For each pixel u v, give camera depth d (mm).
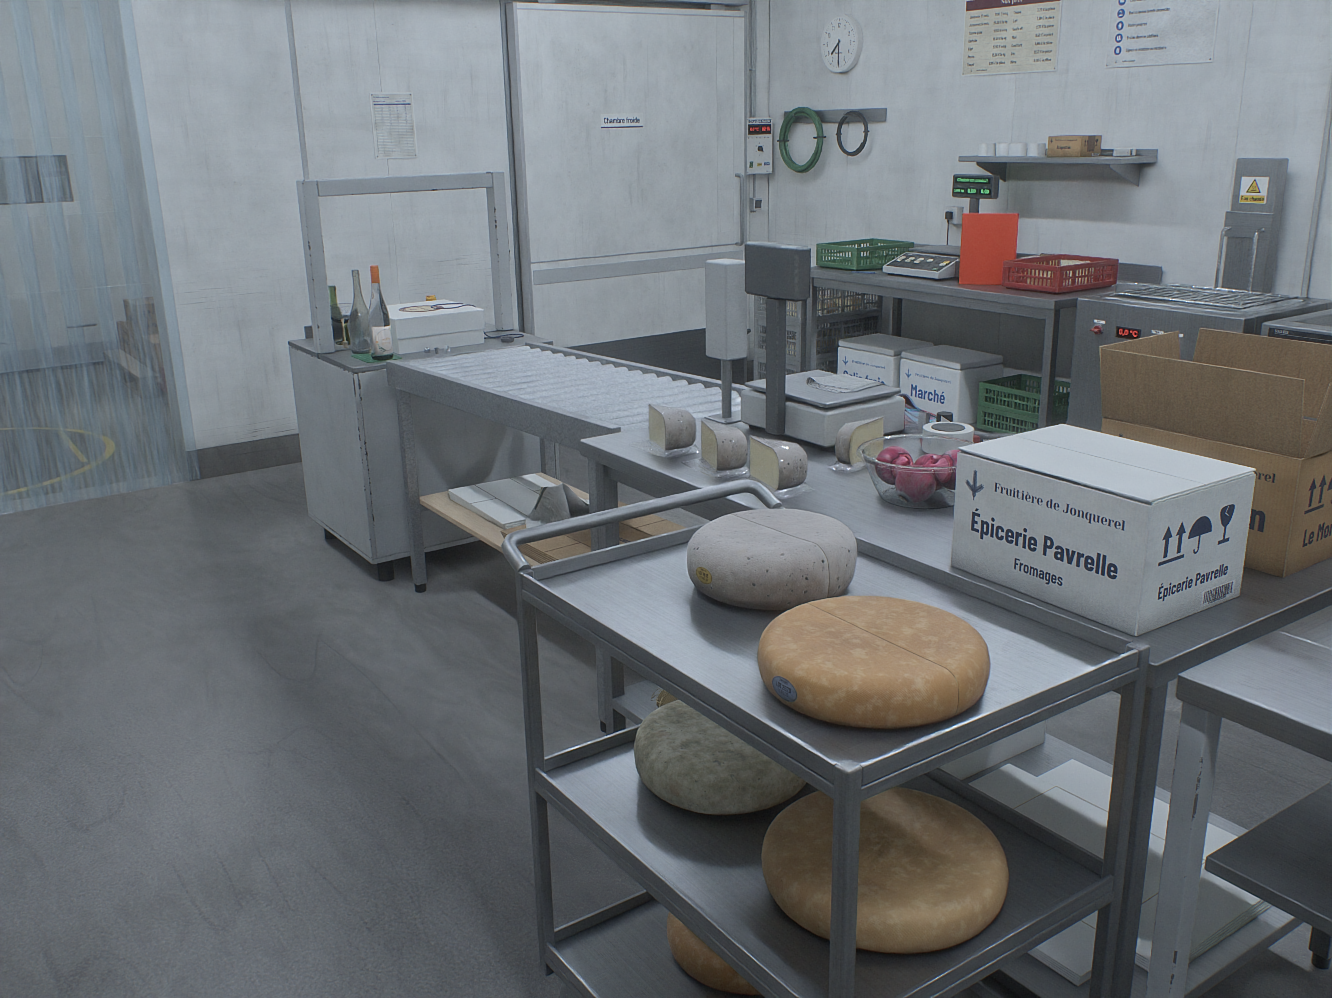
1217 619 1768
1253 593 1860
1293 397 1828
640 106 6519
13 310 8259
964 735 1395
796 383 2872
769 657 1499
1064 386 5437
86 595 4337
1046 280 4986
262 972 2372
